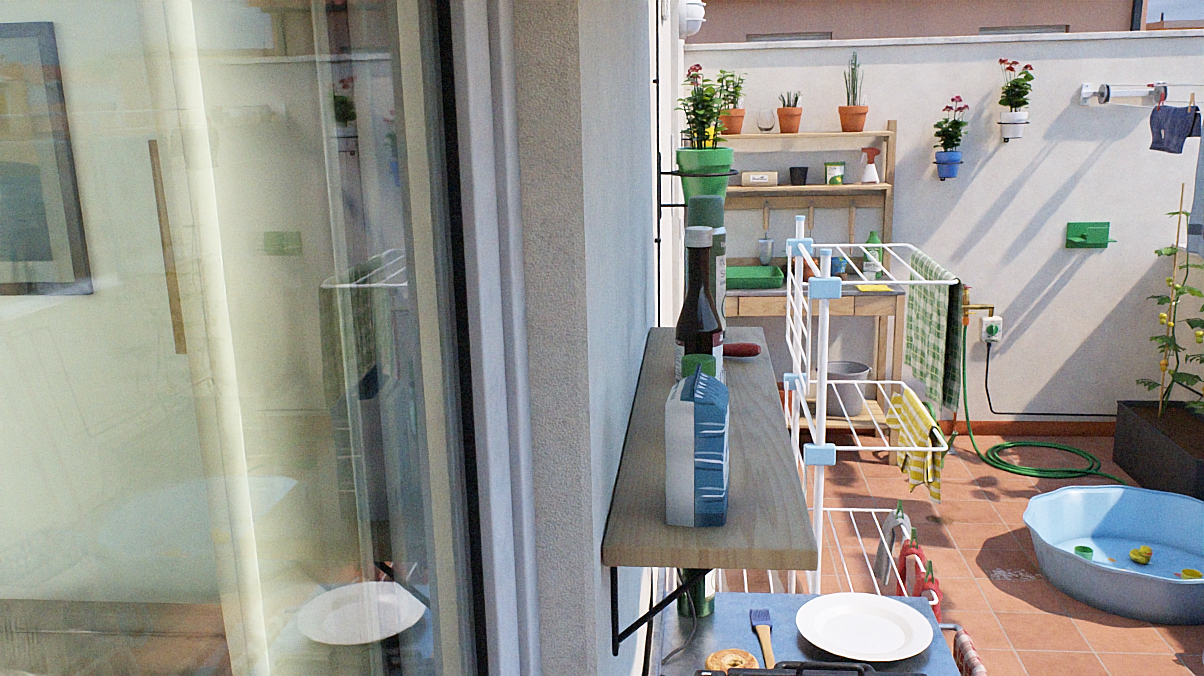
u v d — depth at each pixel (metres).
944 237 5.071
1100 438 5.209
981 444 5.165
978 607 3.564
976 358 5.206
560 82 0.792
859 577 3.803
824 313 2.305
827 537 4.146
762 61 4.948
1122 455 4.776
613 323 1.084
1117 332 5.105
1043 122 4.893
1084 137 4.892
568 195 0.814
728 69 4.973
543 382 0.855
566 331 0.842
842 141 5.005
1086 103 4.839
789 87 4.966
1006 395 5.238
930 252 5.096
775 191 5.096
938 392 2.449
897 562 3.914
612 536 0.960
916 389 5.276
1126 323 5.090
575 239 0.822
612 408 1.072
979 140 4.942
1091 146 4.899
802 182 4.932
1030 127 4.904
